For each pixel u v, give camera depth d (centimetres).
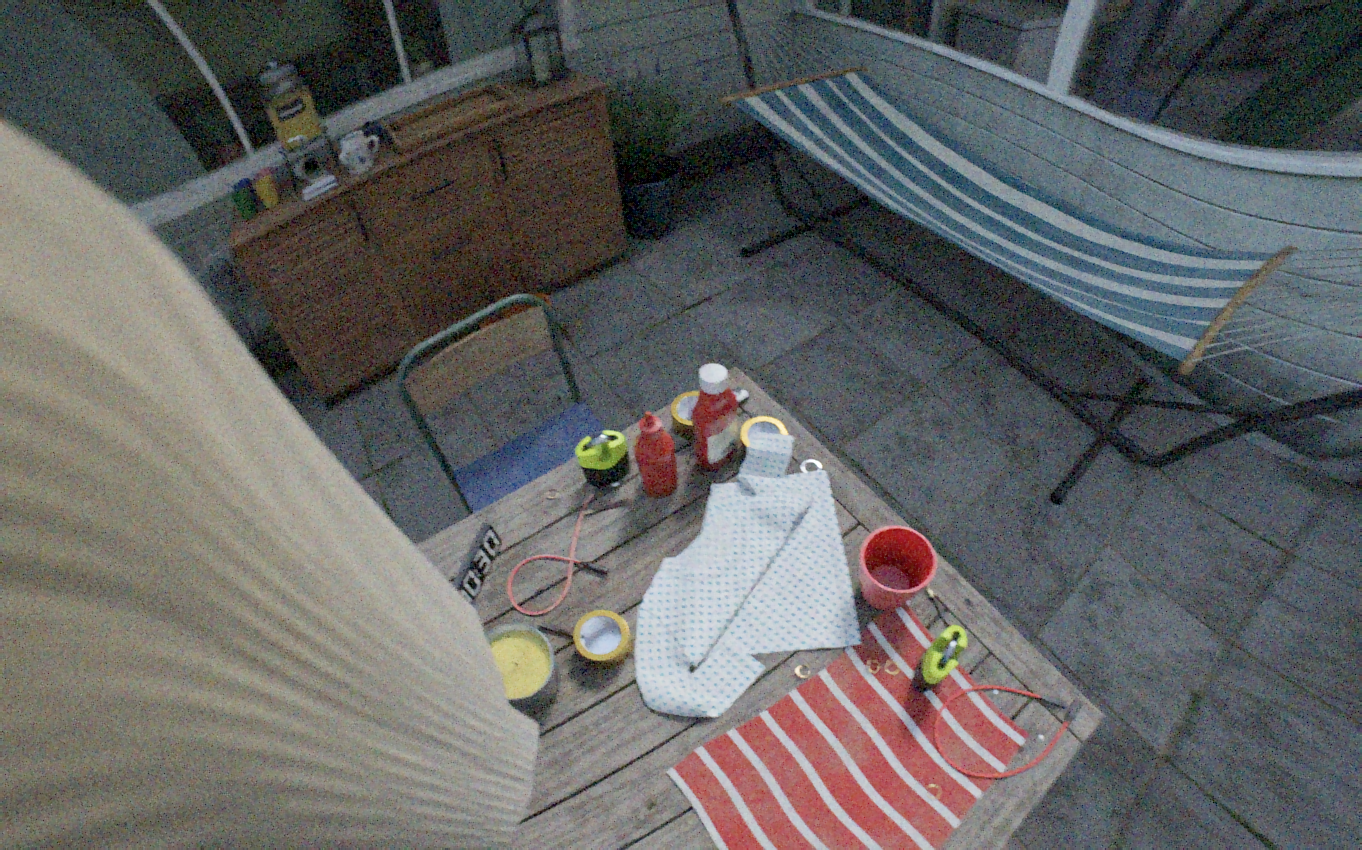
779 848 59.2
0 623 11.2
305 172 178.6
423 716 27.6
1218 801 109.7
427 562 44.7
